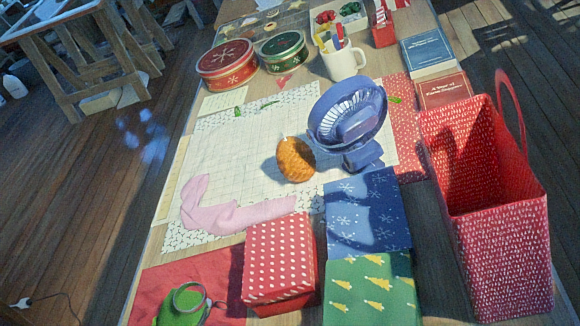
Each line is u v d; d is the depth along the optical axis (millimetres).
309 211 973
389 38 1319
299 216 872
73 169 3118
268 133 1234
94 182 2897
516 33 2456
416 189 913
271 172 1110
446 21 2792
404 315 637
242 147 1230
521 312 662
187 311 824
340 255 793
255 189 1086
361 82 882
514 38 2431
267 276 796
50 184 3080
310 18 1582
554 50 2250
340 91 869
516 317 669
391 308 651
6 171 3466
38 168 3314
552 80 2106
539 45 2317
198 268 969
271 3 1952
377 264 711
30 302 2251
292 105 1291
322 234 915
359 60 1340
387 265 703
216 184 1153
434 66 1157
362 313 661
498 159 750
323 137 923
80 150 3286
